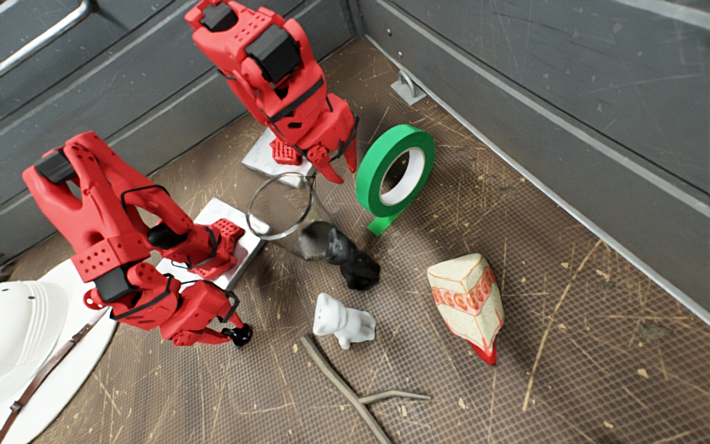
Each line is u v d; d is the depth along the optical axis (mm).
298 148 296
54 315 521
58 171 300
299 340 387
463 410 291
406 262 380
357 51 647
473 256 322
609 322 282
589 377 270
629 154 243
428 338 330
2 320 480
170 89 622
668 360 259
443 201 400
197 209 607
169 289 311
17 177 651
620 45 203
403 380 321
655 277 287
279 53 229
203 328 354
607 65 217
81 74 561
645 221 262
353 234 431
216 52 280
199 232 402
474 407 289
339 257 305
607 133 246
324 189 497
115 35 536
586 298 296
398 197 402
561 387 274
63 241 741
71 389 489
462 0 316
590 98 242
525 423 272
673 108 196
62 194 309
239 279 476
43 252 750
